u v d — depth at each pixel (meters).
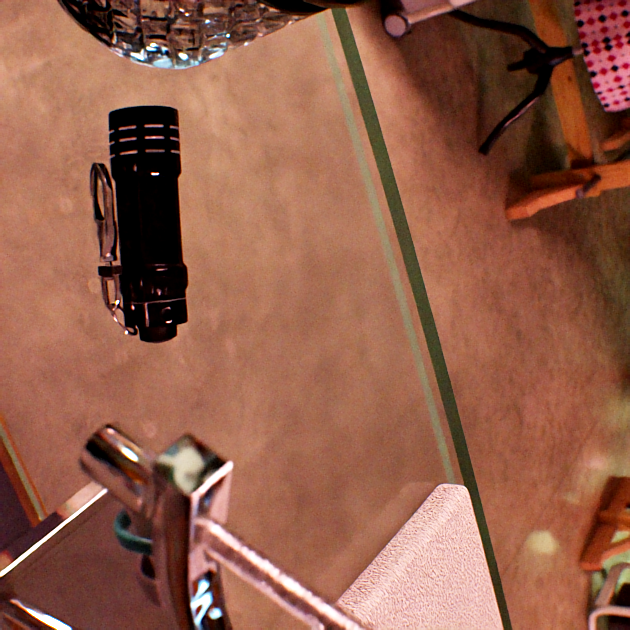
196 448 0.093
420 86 2.092
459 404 2.132
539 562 2.534
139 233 0.179
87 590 0.164
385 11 1.977
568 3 3.270
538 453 2.563
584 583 2.896
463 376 2.162
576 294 2.966
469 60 2.360
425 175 2.072
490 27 2.187
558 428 2.724
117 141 0.178
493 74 2.499
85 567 0.164
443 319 2.092
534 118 2.761
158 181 0.179
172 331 0.188
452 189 2.190
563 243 2.889
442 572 0.279
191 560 0.096
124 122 0.176
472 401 2.196
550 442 2.655
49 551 0.157
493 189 2.414
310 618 0.089
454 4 1.714
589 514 2.963
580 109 2.475
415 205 2.017
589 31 1.970
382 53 1.947
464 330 2.185
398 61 2.008
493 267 2.368
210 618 0.109
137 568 0.176
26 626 0.150
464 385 2.163
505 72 2.584
